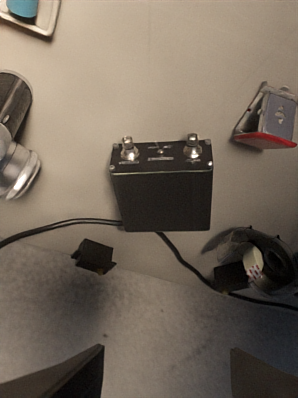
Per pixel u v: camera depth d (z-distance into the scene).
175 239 0.428
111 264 0.437
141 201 0.314
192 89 0.268
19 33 0.241
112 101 0.279
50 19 0.221
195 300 0.526
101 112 0.288
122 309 0.467
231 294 0.526
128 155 0.295
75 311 0.438
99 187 0.360
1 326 0.392
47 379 0.073
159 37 0.238
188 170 0.281
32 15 0.214
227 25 0.230
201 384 0.453
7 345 0.383
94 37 0.240
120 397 0.402
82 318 0.436
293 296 0.533
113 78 0.264
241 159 0.321
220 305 0.541
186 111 0.283
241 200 0.365
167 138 0.306
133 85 0.267
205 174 0.284
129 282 0.495
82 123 0.298
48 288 0.440
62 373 0.078
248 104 0.276
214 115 0.285
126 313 0.466
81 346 0.416
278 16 0.224
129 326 0.457
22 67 0.260
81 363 0.088
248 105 0.276
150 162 0.292
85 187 0.361
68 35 0.240
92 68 0.258
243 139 0.276
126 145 0.288
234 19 0.227
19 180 0.279
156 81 0.264
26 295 0.423
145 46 0.243
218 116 0.286
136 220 0.337
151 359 0.444
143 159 0.295
